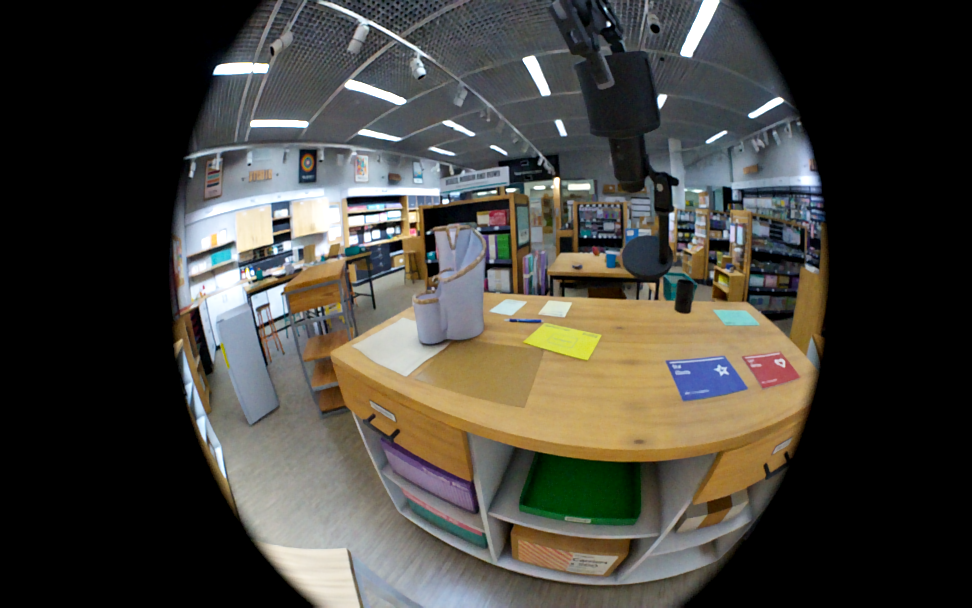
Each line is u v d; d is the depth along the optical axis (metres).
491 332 0.741
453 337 0.692
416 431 0.471
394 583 0.469
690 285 0.652
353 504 0.817
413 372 0.546
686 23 1.322
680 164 5.900
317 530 0.555
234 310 1.097
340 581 0.116
